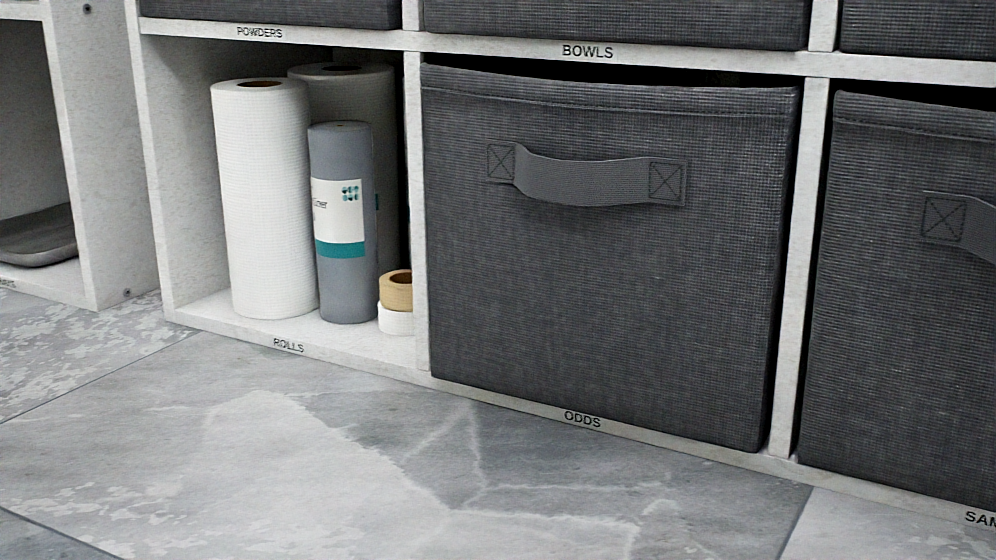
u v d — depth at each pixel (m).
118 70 1.003
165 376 0.879
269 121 0.901
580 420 0.784
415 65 0.764
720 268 0.676
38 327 0.990
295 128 0.920
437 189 0.772
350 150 0.897
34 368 0.897
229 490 0.700
